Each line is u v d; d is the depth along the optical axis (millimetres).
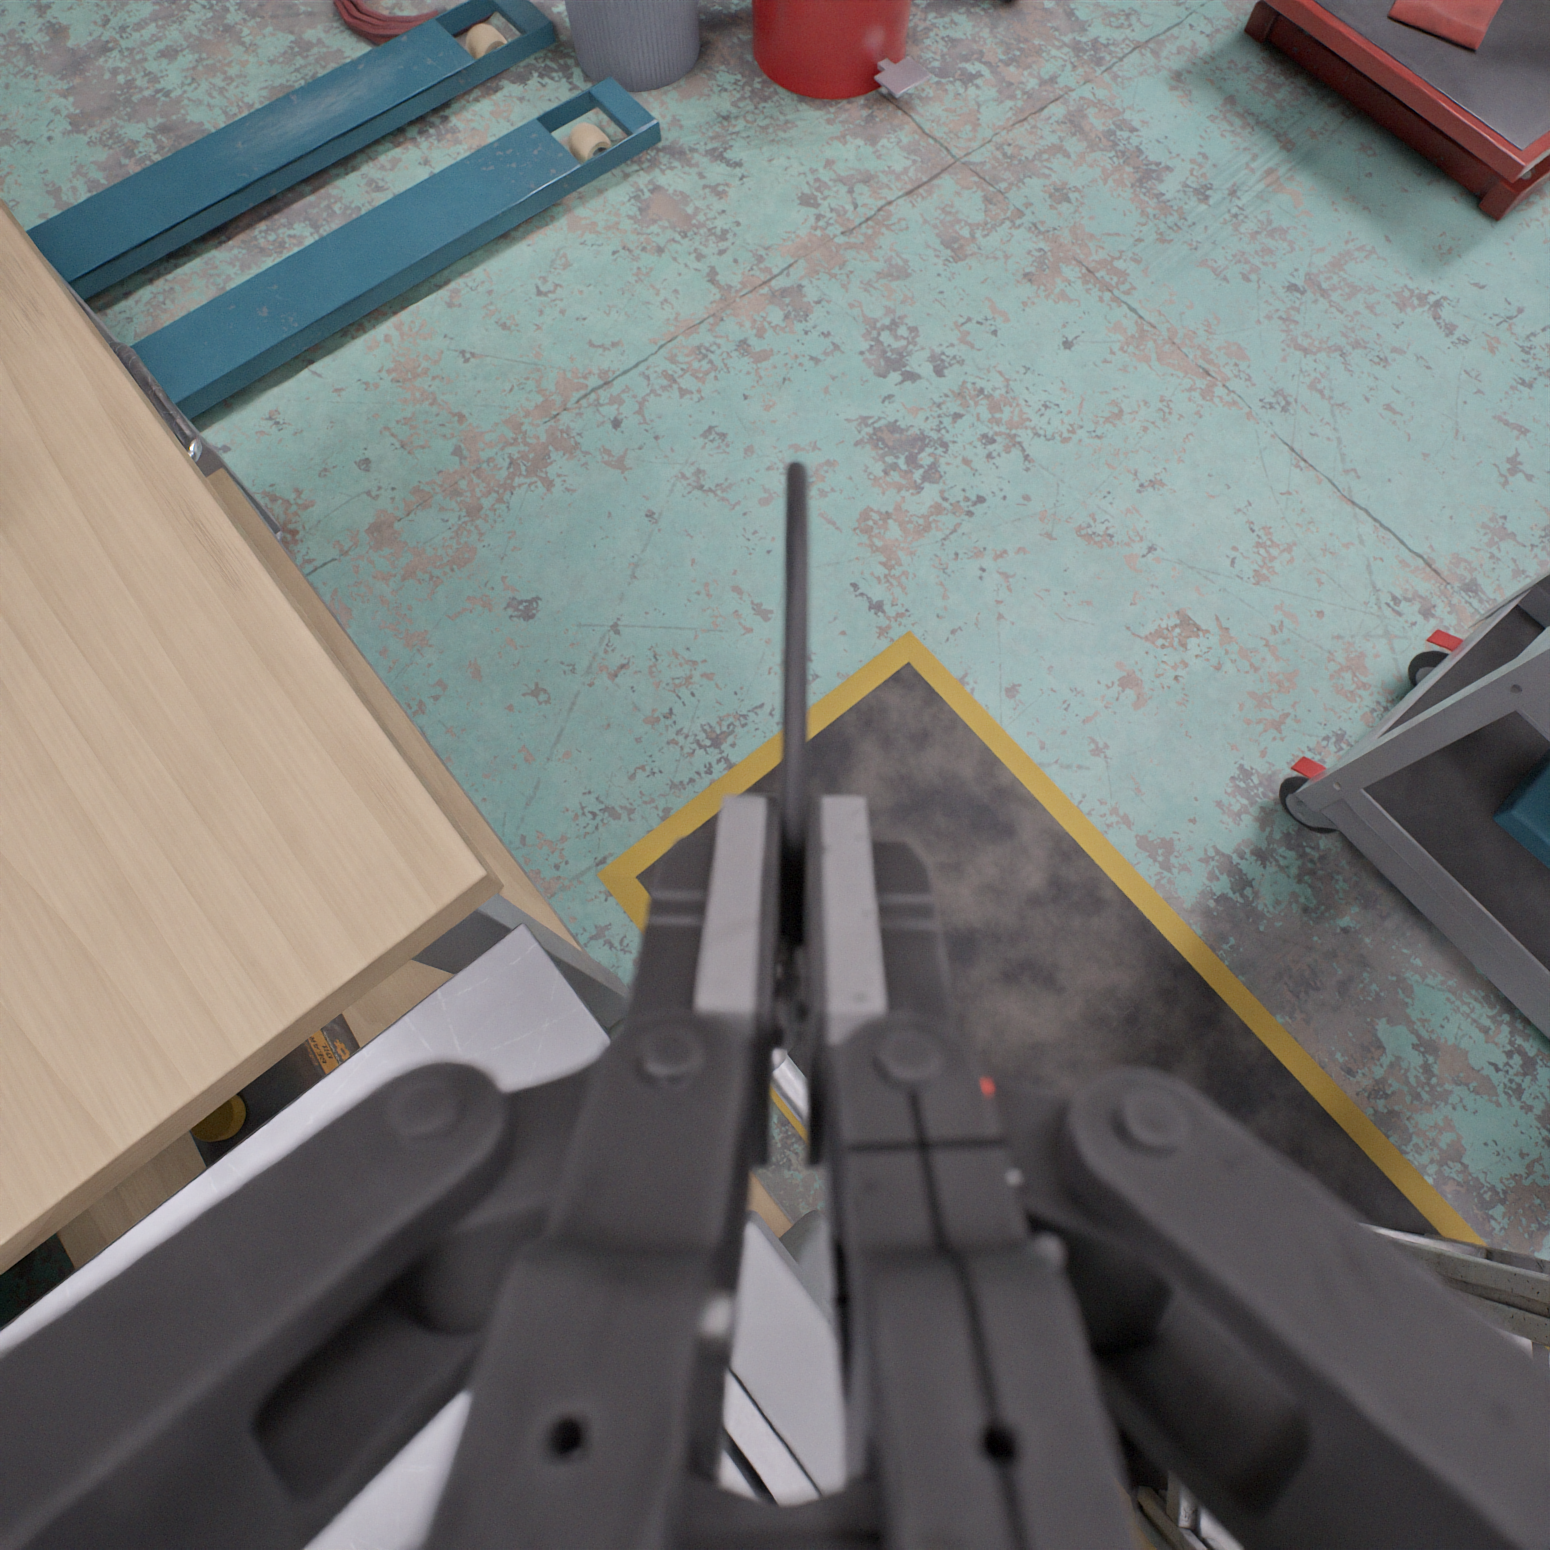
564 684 1486
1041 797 1435
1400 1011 1355
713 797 1429
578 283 1732
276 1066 909
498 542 1562
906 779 1439
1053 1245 74
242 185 1688
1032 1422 52
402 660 1494
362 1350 78
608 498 1591
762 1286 283
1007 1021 1332
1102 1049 1322
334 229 1763
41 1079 450
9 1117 445
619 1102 76
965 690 1494
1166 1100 75
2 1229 430
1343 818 1275
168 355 1570
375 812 494
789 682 111
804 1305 282
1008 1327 57
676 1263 61
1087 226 1798
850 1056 81
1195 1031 1332
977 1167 72
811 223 1786
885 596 1544
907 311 1725
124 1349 59
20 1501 52
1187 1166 72
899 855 113
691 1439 57
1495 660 1309
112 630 524
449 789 1224
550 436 1627
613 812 1425
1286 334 1728
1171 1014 1338
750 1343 279
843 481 1610
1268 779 1460
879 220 1792
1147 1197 70
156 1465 57
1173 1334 80
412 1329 80
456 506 1582
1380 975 1370
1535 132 1624
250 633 524
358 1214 67
